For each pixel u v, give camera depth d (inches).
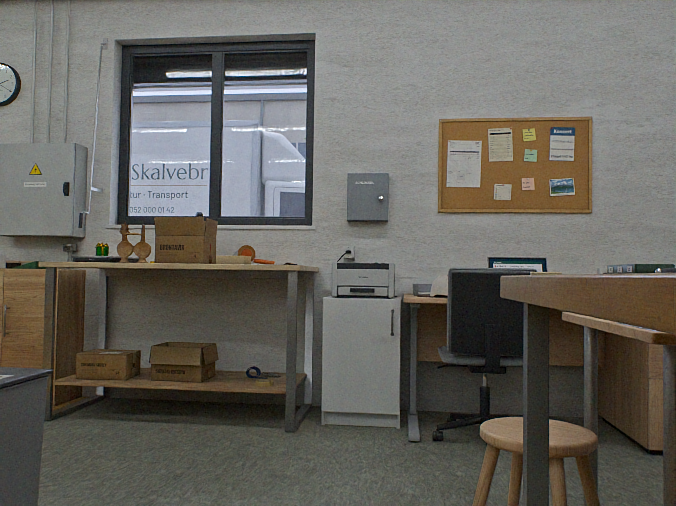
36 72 162.88
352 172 151.74
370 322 130.60
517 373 145.30
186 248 135.34
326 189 152.37
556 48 146.86
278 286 152.97
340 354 131.13
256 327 153.28
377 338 130.30
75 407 141.74
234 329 153.94
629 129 144.19
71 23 162.17
